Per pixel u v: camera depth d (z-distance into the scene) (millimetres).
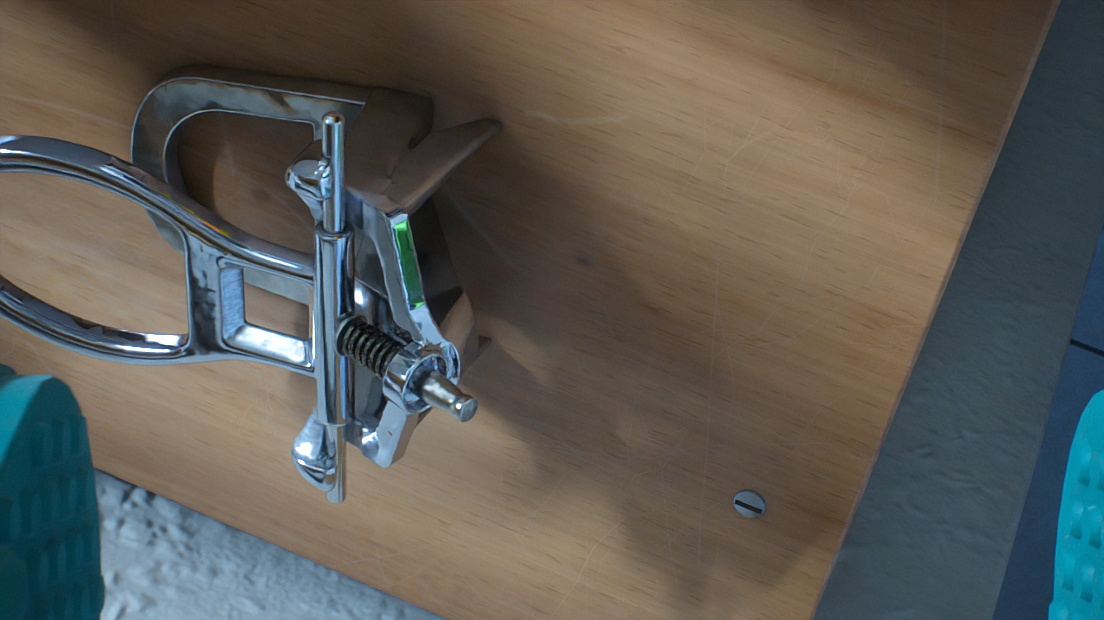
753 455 479
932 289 437
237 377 526
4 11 487
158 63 479
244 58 469
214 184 493
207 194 496
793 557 492
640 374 478
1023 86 405
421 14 446
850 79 417
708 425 479
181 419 541
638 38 430
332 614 554
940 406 678
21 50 492
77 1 478
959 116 413
